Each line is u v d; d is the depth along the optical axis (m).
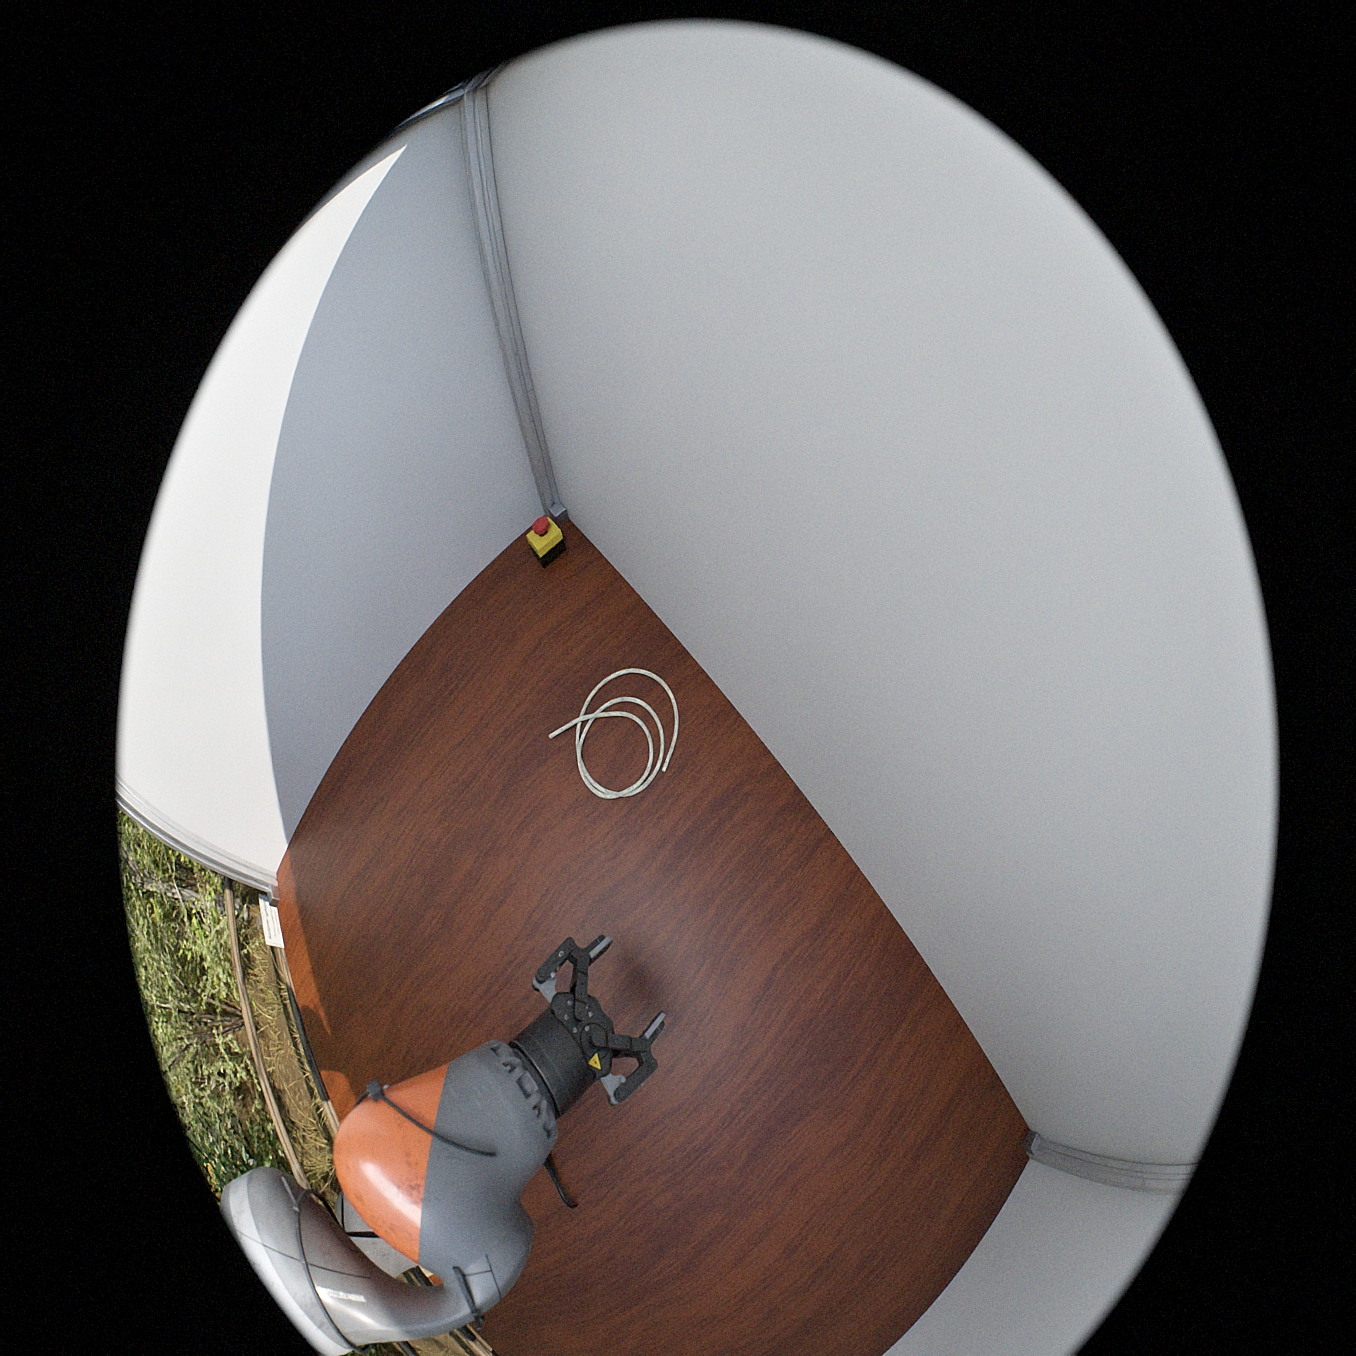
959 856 0.385
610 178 0.147
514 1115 0.211
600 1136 0.502
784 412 0.264
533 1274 0.395
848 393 0.208
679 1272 0.425
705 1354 0.350
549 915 0.599
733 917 0.609
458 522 0.659
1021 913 0.318
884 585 0.296
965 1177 0.451
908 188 0.057
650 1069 0.338
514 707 0.698
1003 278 0.061
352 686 0.626
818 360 0.206
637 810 0.652
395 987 0.537
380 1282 0.066
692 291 0.228
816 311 0.176
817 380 0.220
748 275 0.186
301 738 0.533
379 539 0.510
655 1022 0.377
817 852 0.640
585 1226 0.446
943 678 0.292
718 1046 0.553
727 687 0.685
